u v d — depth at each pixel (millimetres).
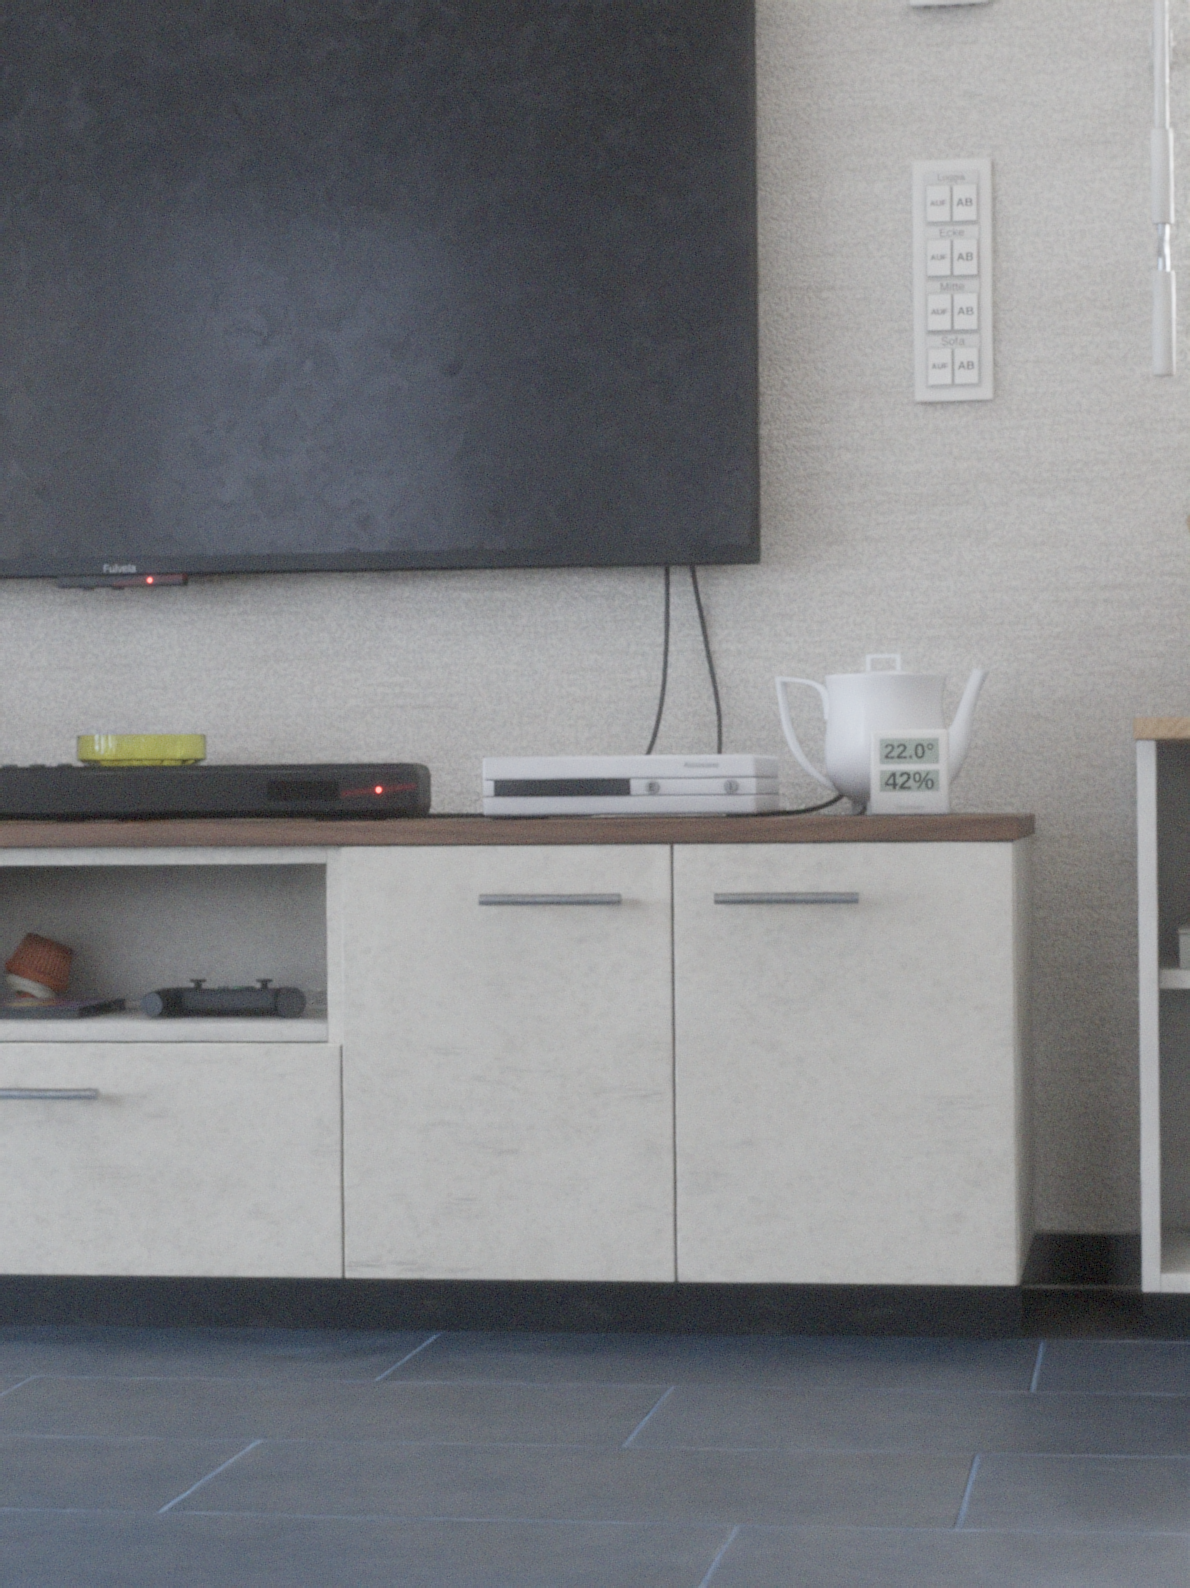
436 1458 2964
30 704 4123
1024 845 3765
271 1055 3629
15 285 4045
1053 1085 3944
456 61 3966
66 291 4036
